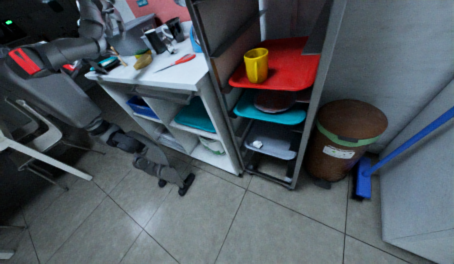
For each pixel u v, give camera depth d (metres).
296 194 1.008
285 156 0.776
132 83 0.737
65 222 1.338
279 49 0.686
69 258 1.120
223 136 0.786
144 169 1.124
